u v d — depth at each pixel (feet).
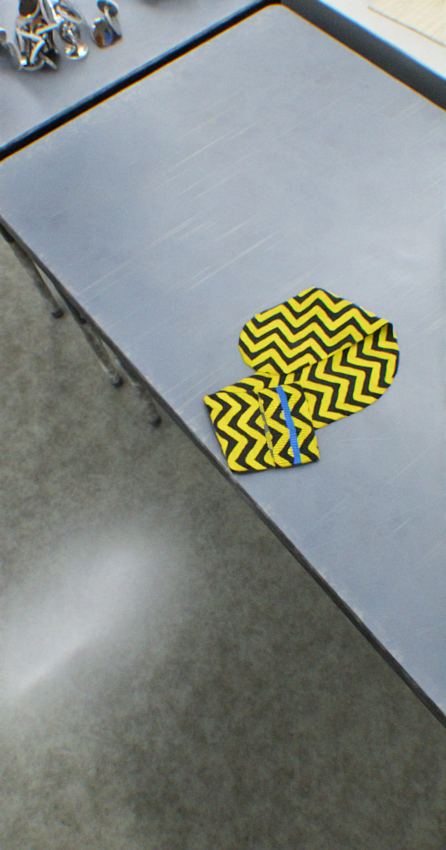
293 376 1.595
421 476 1.466
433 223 1.805
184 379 1.617
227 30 2.254
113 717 3.422
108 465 4.091
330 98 2.065
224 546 3.812
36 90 2.161
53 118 2.099
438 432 1.514
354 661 3.485
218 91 2.109
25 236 1.865
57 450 4.158
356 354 1.615
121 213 1.886
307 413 1.531
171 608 3.665
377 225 1.813
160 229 1.849
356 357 1.611
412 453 1.493
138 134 2.036
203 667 3.512
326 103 2.055
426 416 1.534
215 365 1.631
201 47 2.219
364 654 3.498
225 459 1.512
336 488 1.464
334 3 2.188
